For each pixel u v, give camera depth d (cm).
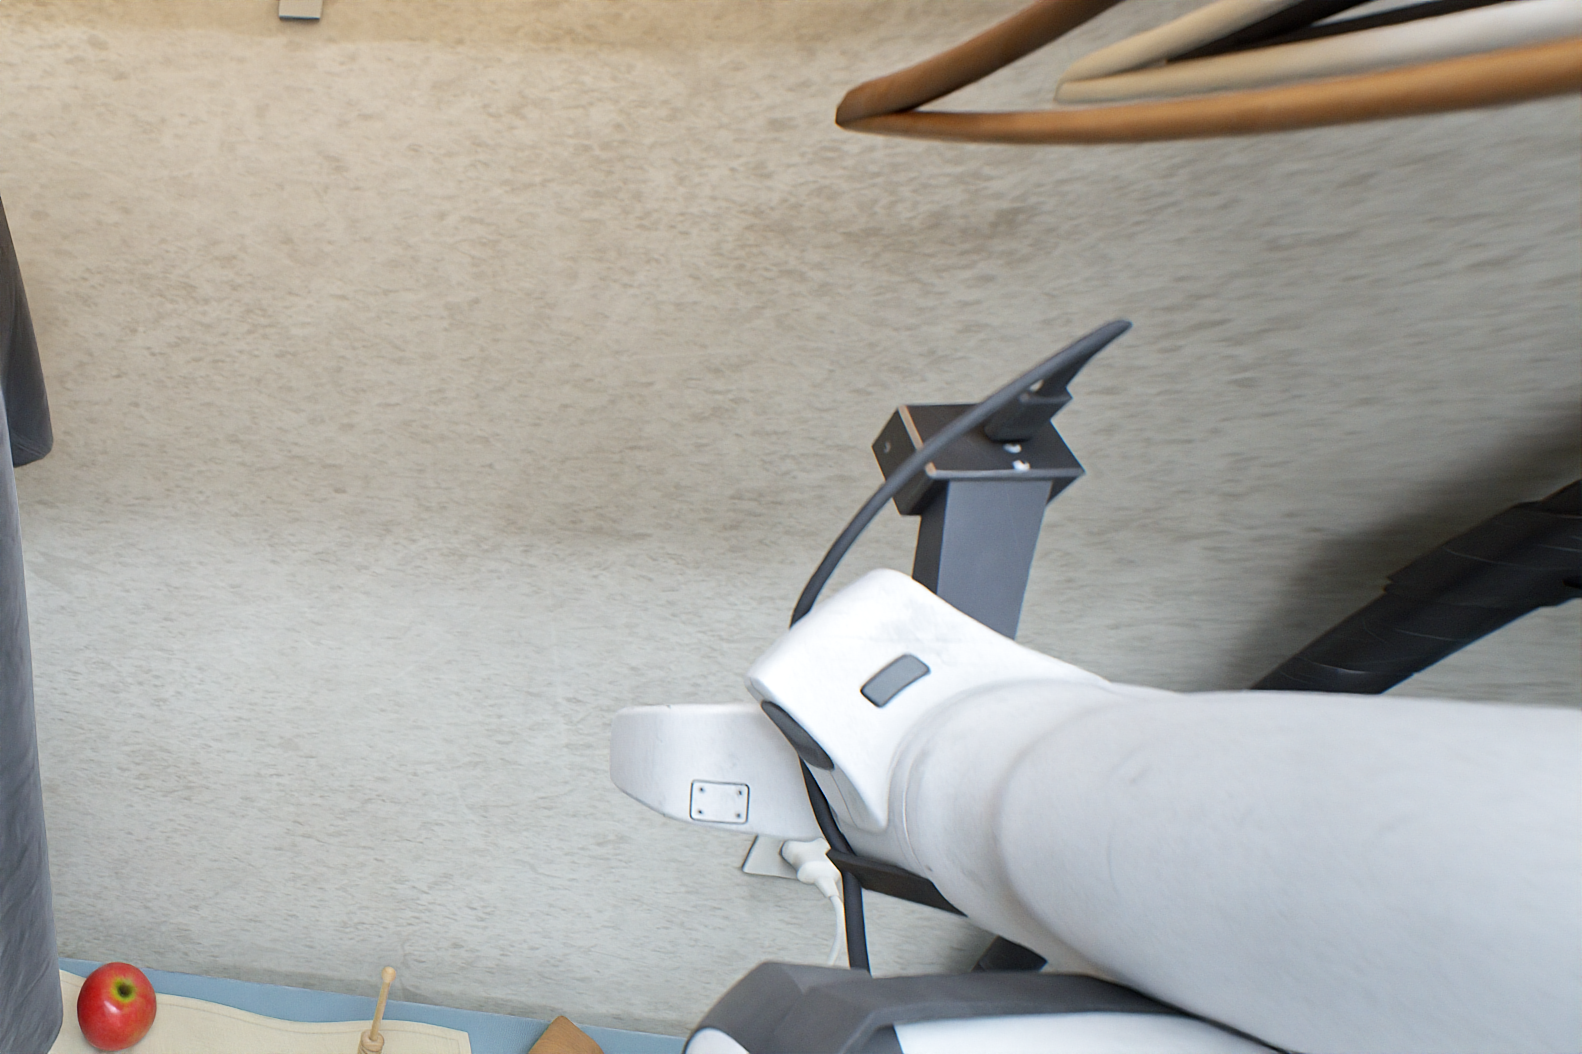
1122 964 28.8
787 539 70.8
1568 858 23.2
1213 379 63.7
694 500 70.1
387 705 82.2
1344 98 30.4
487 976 97.6
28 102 61.8
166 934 99.9
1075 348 35.9
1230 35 44.3
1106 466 66.4
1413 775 24.7
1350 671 67.9
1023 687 34.1
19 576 62.8
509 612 76.4
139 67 60.1
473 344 66.3
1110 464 66.3
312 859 92.2
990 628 38.8
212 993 93.3
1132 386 64.0
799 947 90.8
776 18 55.8
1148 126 33.8
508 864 89.7
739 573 72.5
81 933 101.3
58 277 67.2
